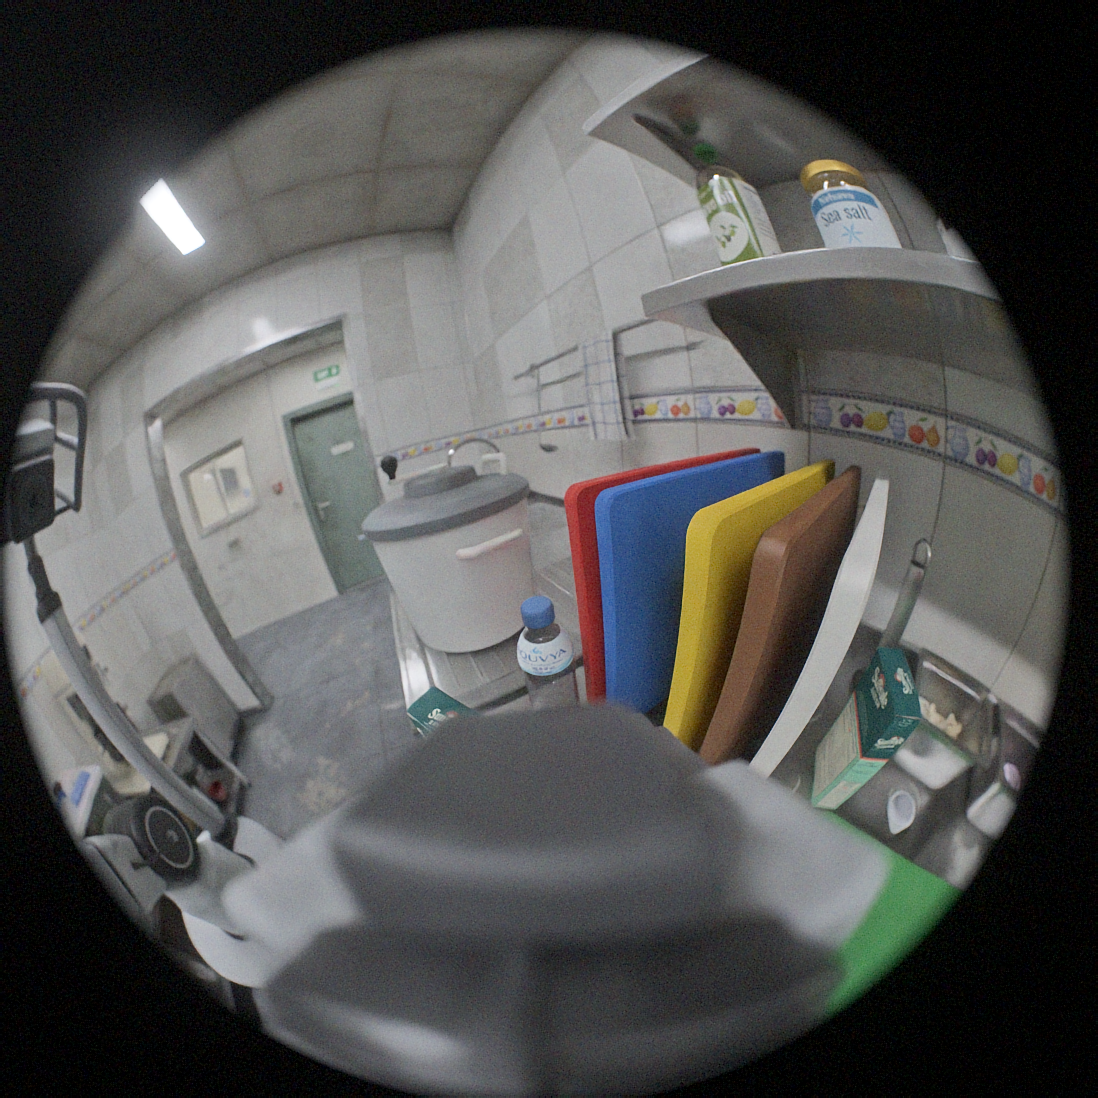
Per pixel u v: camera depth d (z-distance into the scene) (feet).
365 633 7.590
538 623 0.969
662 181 0.828
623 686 1.030
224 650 4.105
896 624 0.690
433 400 4.914
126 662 1.939
